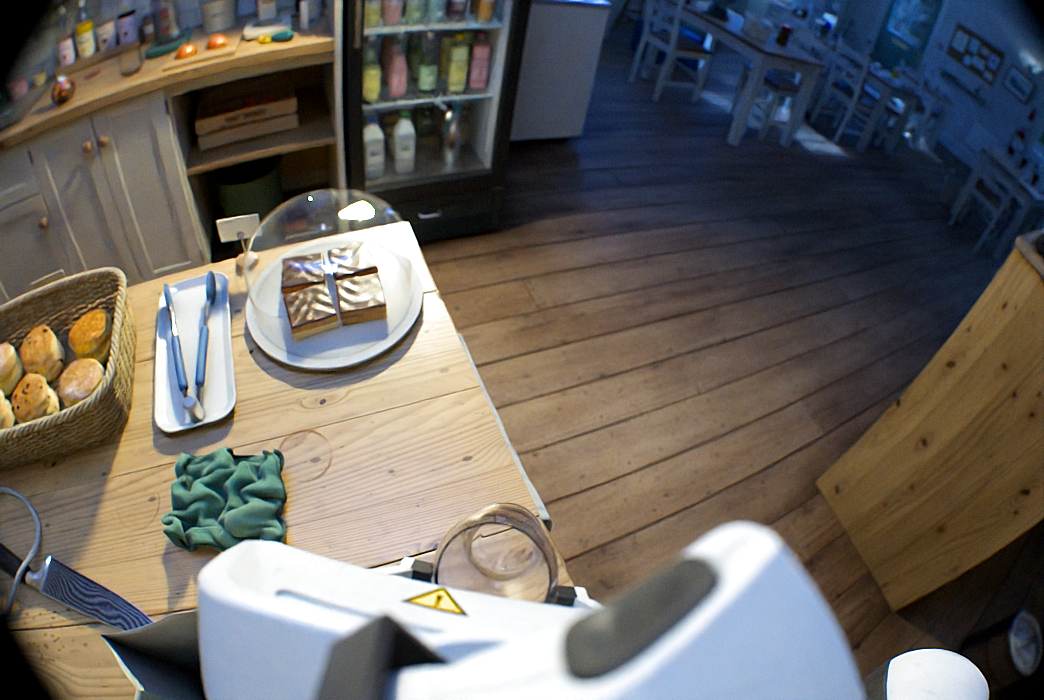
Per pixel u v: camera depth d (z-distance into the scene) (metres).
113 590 0.362
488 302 1.975
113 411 0.450
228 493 0.442
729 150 3.265
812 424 1.832
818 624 0.077
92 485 0.424
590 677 0.070
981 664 1.078
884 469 1.366
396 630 0.096
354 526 0.476
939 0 4.662
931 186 4.045
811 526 1.545
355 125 1.591
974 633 1.236
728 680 0.069
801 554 1.474
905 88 3.568
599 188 2.623
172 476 0.461
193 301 0.610
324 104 1.811
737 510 1.558
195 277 0.628
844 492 1.533
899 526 1.321
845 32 6.335
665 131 3.256
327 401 0.561
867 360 2.129
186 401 0.484
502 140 1.892
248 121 1.537
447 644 0.126
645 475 1.601
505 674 0.080
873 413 1.921
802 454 1.736
